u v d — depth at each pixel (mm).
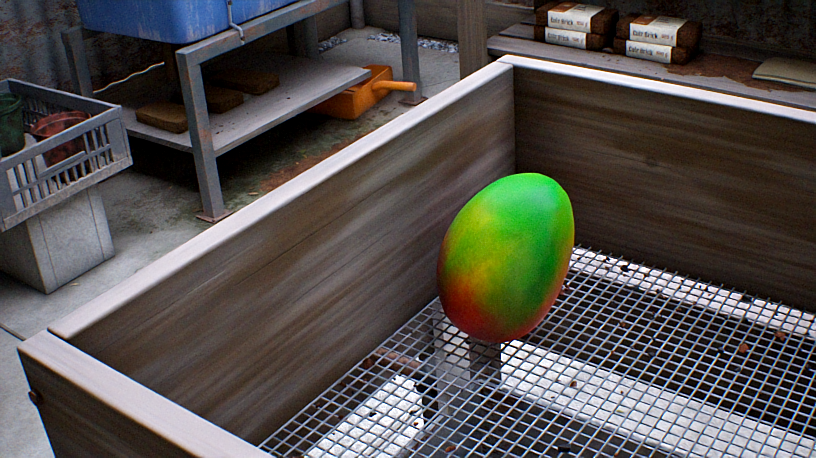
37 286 1896
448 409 610
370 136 457
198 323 377
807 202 459
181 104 2339
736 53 2310
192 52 1944
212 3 1989
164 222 2133
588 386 1514
